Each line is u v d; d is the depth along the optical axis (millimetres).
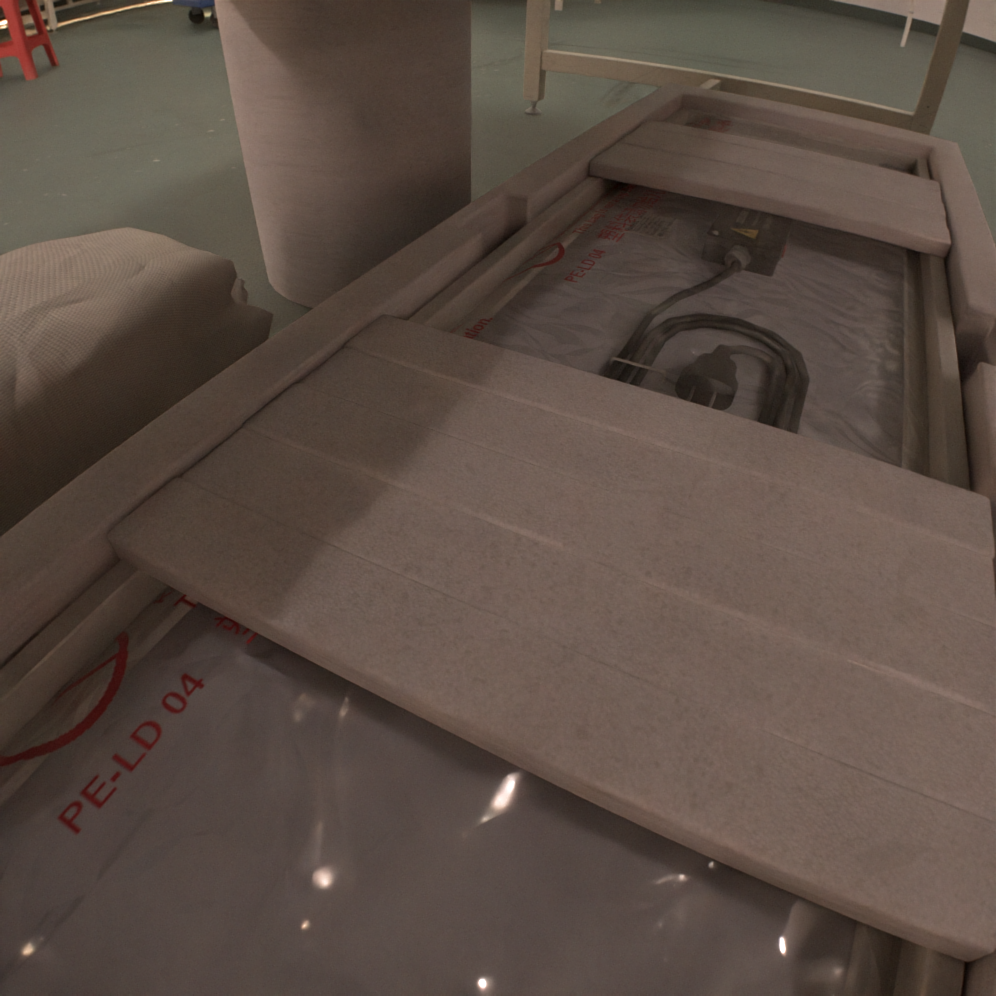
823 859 182
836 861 182
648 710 217
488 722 213
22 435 447
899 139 813
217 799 236
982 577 262
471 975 197
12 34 2447
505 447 316
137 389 522
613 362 443
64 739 221
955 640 238
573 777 203
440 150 832
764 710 219
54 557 256
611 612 247
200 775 242
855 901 175
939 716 216
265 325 659
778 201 589
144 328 536
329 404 337
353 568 259
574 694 221
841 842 186
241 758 248
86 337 498
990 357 432
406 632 238
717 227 570
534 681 225
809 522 284
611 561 265
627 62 1606
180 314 570
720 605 250
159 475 293
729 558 267
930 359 445
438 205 880
